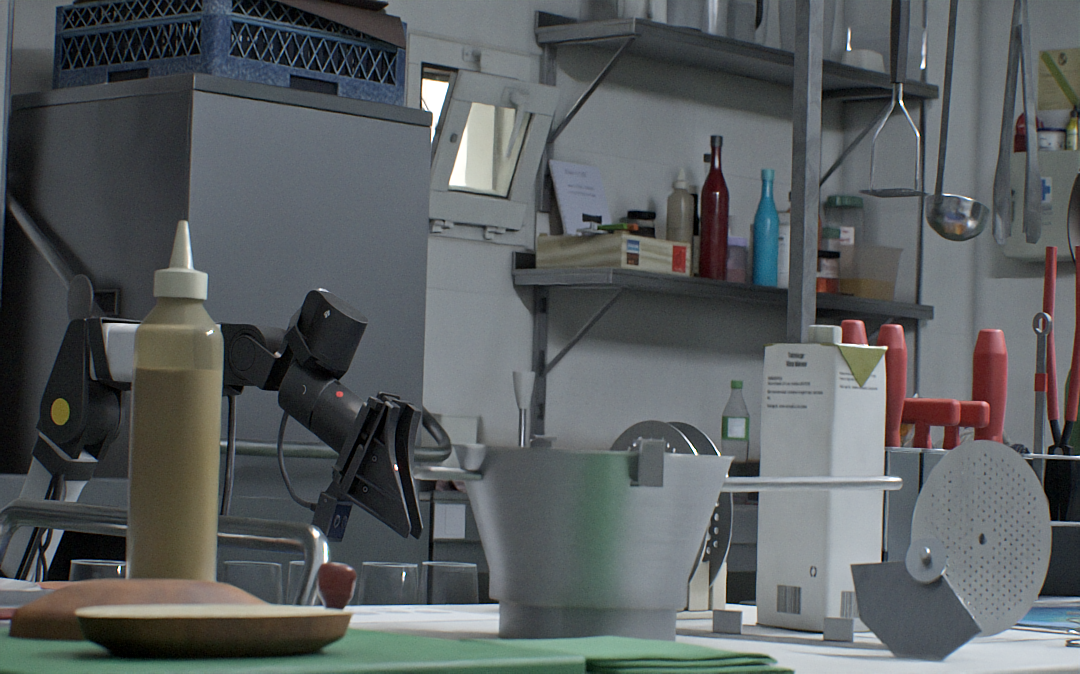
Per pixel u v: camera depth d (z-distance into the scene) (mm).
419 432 4998
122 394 3084
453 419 5877
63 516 2621
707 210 6313
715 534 2192
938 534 2056
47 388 3031
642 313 6520
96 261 4797
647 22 6045
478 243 6118
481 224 6090
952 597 1845
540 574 1817
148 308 4675
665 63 6579
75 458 3032
